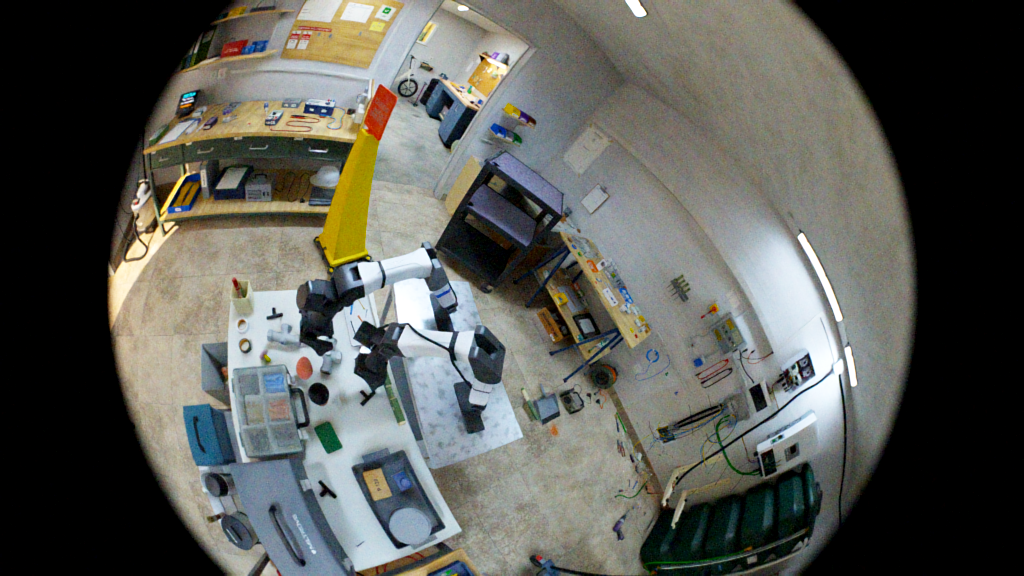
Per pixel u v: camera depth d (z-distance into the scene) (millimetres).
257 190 1047
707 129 1484
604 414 2330
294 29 481
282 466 292
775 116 522
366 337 565
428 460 699
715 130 1355
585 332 2328
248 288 496
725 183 1577
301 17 426
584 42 1555
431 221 2507
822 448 605
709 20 342
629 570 1146
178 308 504
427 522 478
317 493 391
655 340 2203
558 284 2576
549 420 1912
